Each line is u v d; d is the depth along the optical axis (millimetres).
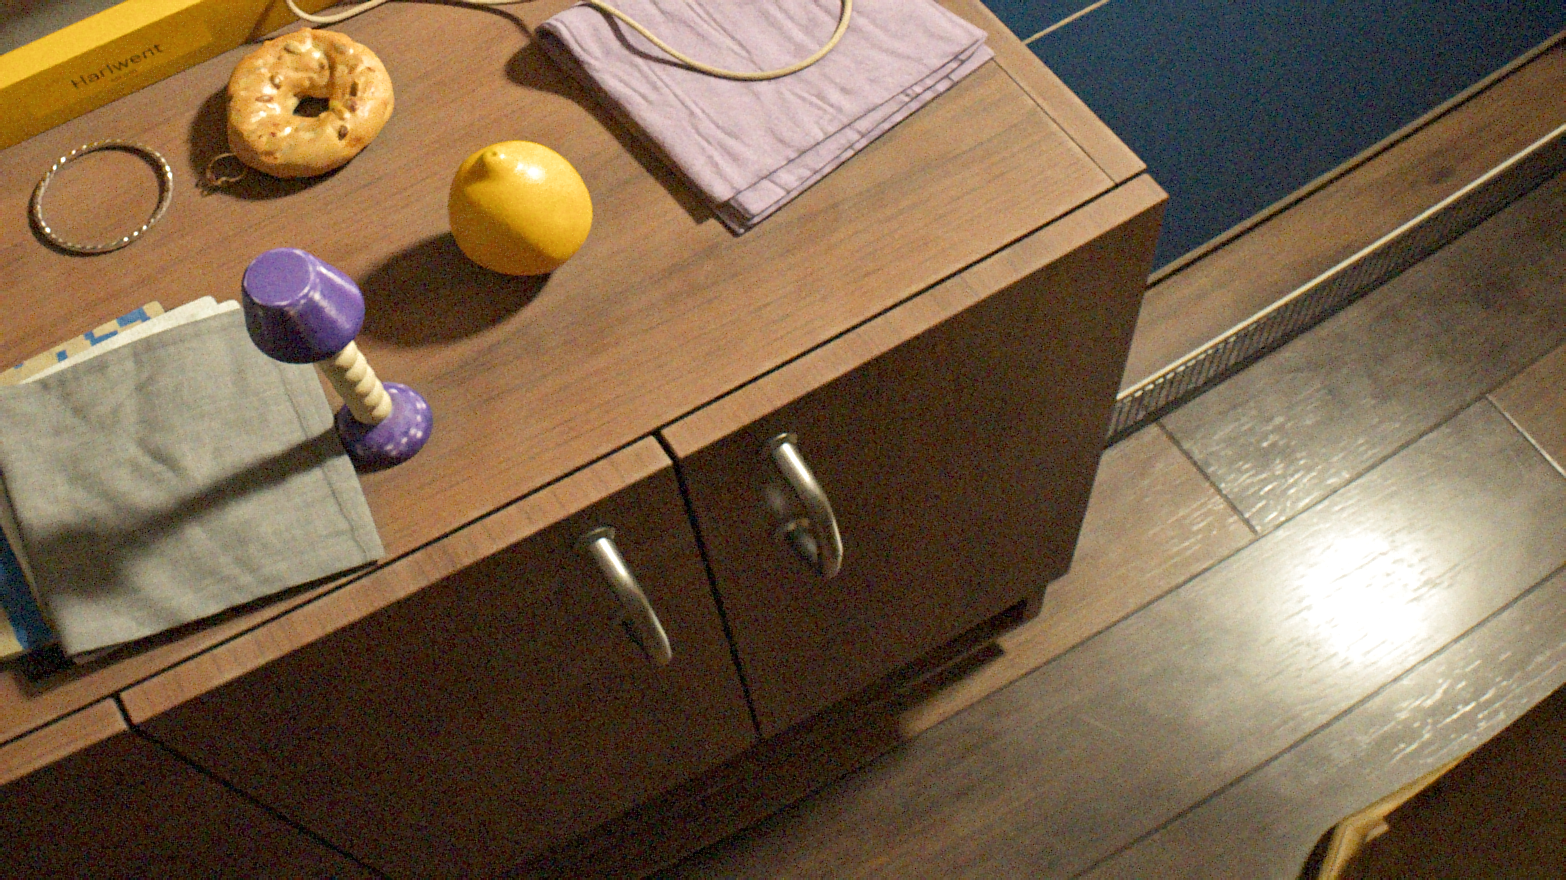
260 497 809
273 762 876
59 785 785
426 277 884
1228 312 1677
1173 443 1607
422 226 903
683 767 1243
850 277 843
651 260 868
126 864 905
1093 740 1454
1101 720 1464
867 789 1466
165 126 971
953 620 1266
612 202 892
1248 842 1372
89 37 954
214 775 871
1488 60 1707
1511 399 1562
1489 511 1502
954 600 1222
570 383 835
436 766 993
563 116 929
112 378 859
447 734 957
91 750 770
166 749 812
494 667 906
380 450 817
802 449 863
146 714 770
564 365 841
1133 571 1540
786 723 1277
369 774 954
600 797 1207
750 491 874
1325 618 1477
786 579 1008
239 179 937
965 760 1466
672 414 816
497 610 846
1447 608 1457
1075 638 1513
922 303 829
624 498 809
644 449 809
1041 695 1488
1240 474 1576
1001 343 879
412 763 970
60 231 940
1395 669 1435
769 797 1478
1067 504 1167
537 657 922
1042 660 1507
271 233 916
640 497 817
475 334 860
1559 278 1625
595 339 847
